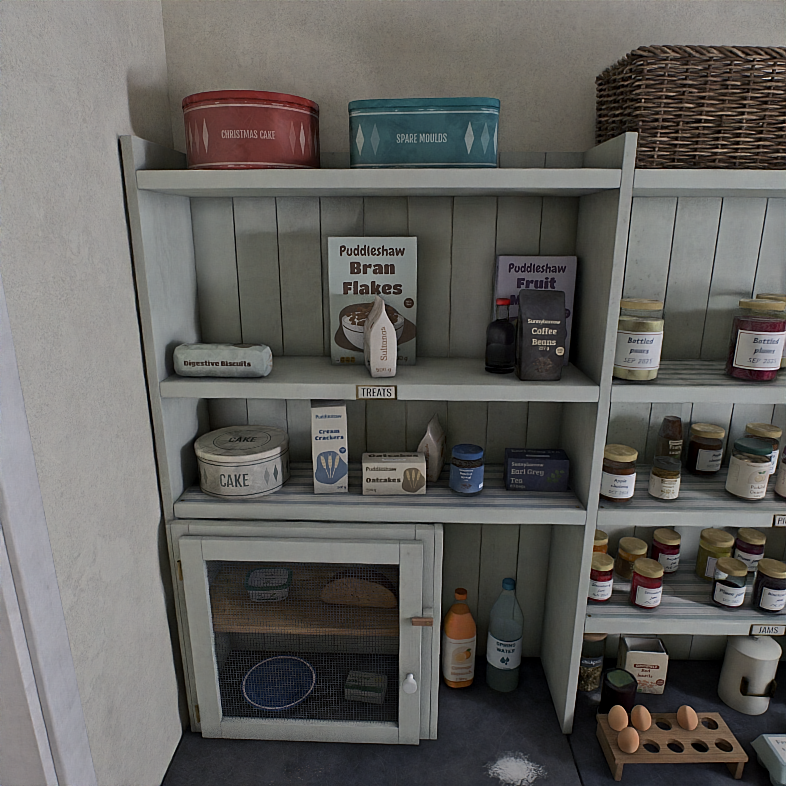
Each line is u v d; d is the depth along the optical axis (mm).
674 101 1006
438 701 1477
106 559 1027
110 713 1042
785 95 999
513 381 1173
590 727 1396
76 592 933
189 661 1325
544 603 1580
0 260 751
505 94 1245
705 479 1366
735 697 1435
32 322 818
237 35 1230
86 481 961
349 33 1222
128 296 1099
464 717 1427
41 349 839
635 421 1427
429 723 1352
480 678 1553
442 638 1529
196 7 1218
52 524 869
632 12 1192
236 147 1037
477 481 1272
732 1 1180
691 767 1287
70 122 901
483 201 1296
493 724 1406
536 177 1035
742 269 1317
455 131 1041
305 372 1247
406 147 1057
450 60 1230
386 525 1228
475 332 1379
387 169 1040
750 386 1136
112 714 1049
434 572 1237
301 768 1289
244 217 1324
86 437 960
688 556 1525
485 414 1435
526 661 1615
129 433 1109
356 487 1325
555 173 1032
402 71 1239
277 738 1352
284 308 1379
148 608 1195
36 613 804
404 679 1292
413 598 1232
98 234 989
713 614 1306
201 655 1293
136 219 1079
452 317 1371
